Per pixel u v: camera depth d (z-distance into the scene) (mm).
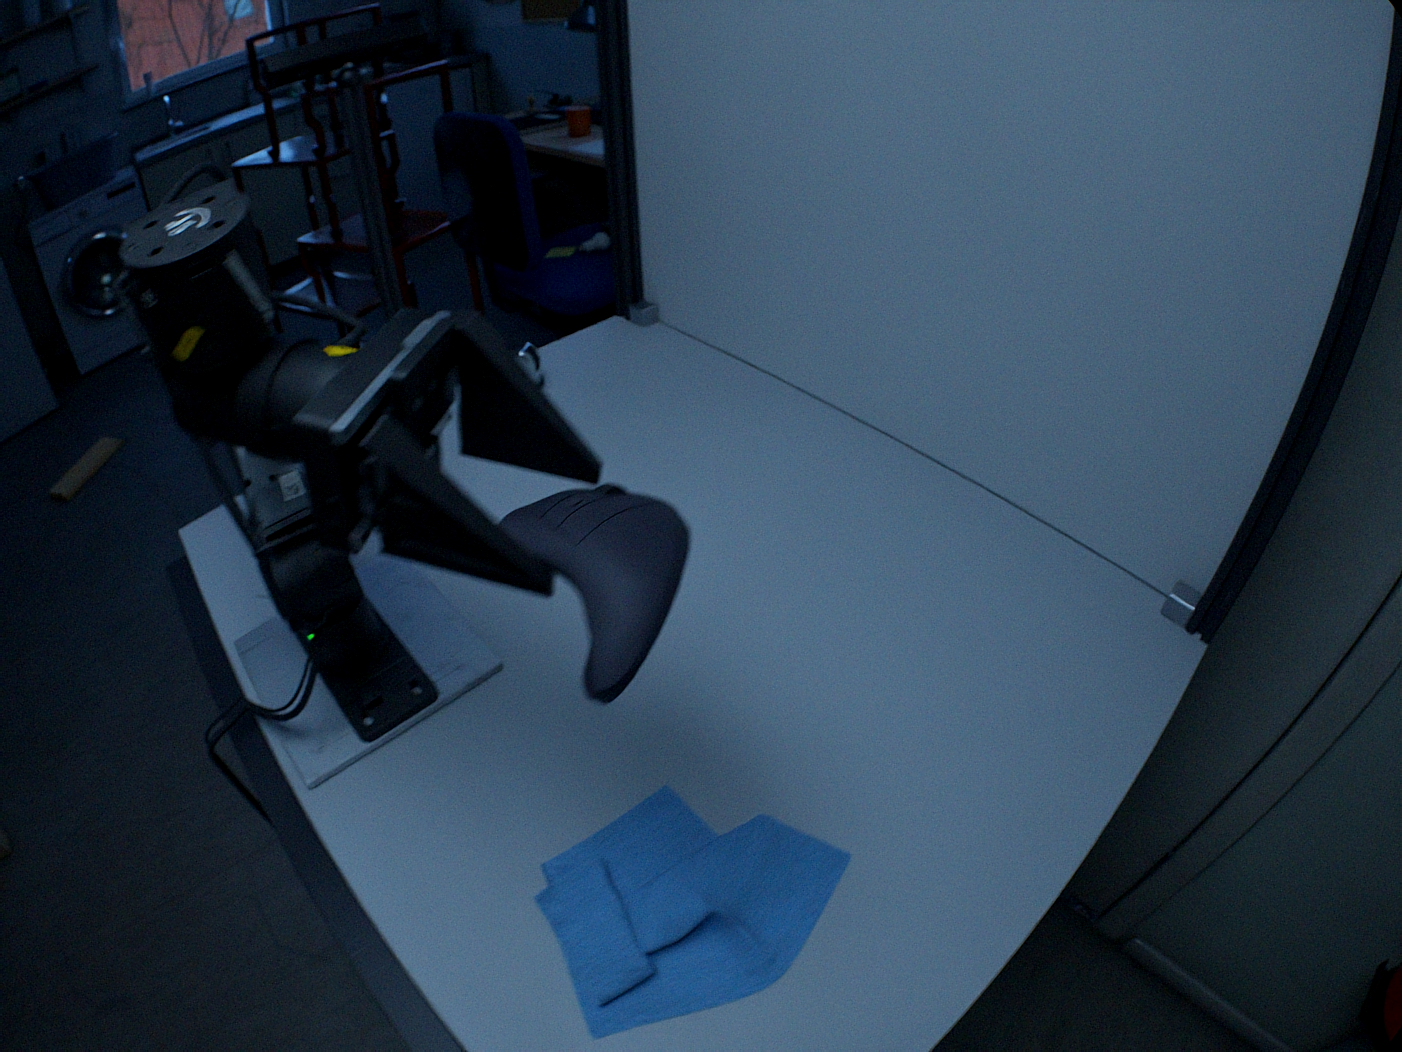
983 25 500
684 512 746
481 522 295
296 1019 977
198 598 673
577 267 1956
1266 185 395
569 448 364
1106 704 552
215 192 266
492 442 370
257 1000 992
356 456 294
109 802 1261
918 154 623
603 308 2833
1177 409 549
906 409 796
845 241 743
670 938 424
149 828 1229
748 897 455
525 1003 402
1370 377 470
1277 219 401
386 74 1568
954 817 493
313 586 496
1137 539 638
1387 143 283
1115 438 613
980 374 700
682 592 667
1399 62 243
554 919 441
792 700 578
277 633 624
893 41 572
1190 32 375
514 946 432
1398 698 525
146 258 234
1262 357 464
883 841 484
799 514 739
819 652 613
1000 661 595
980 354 688
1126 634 605
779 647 618
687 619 644
